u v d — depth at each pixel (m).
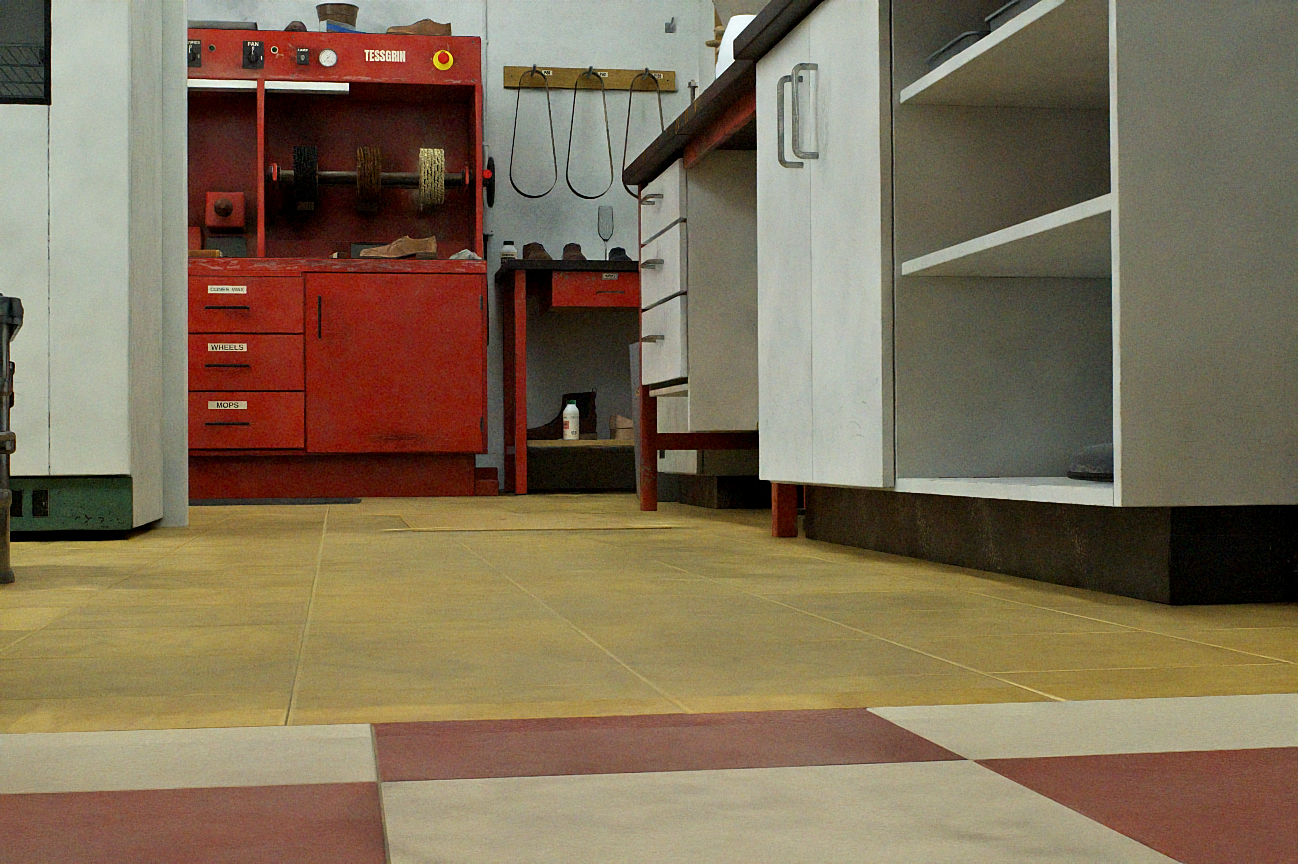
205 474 6.222
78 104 3.256
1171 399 1.779
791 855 0.700
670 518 4.185
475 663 1.344
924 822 0.760
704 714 1.078
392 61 6.501
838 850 0.709
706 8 6.974
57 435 3.243
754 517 4.210
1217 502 1.786
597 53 7.063
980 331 2.507
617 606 1.830
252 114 6.739
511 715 1.079
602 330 7.053
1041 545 2.125
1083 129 2.537
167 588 2.106
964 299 2.504
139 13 3.421
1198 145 1.787
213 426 6.165
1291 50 1.805
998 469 2.509
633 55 7.087
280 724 1.046
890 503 2.709
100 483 3.265
